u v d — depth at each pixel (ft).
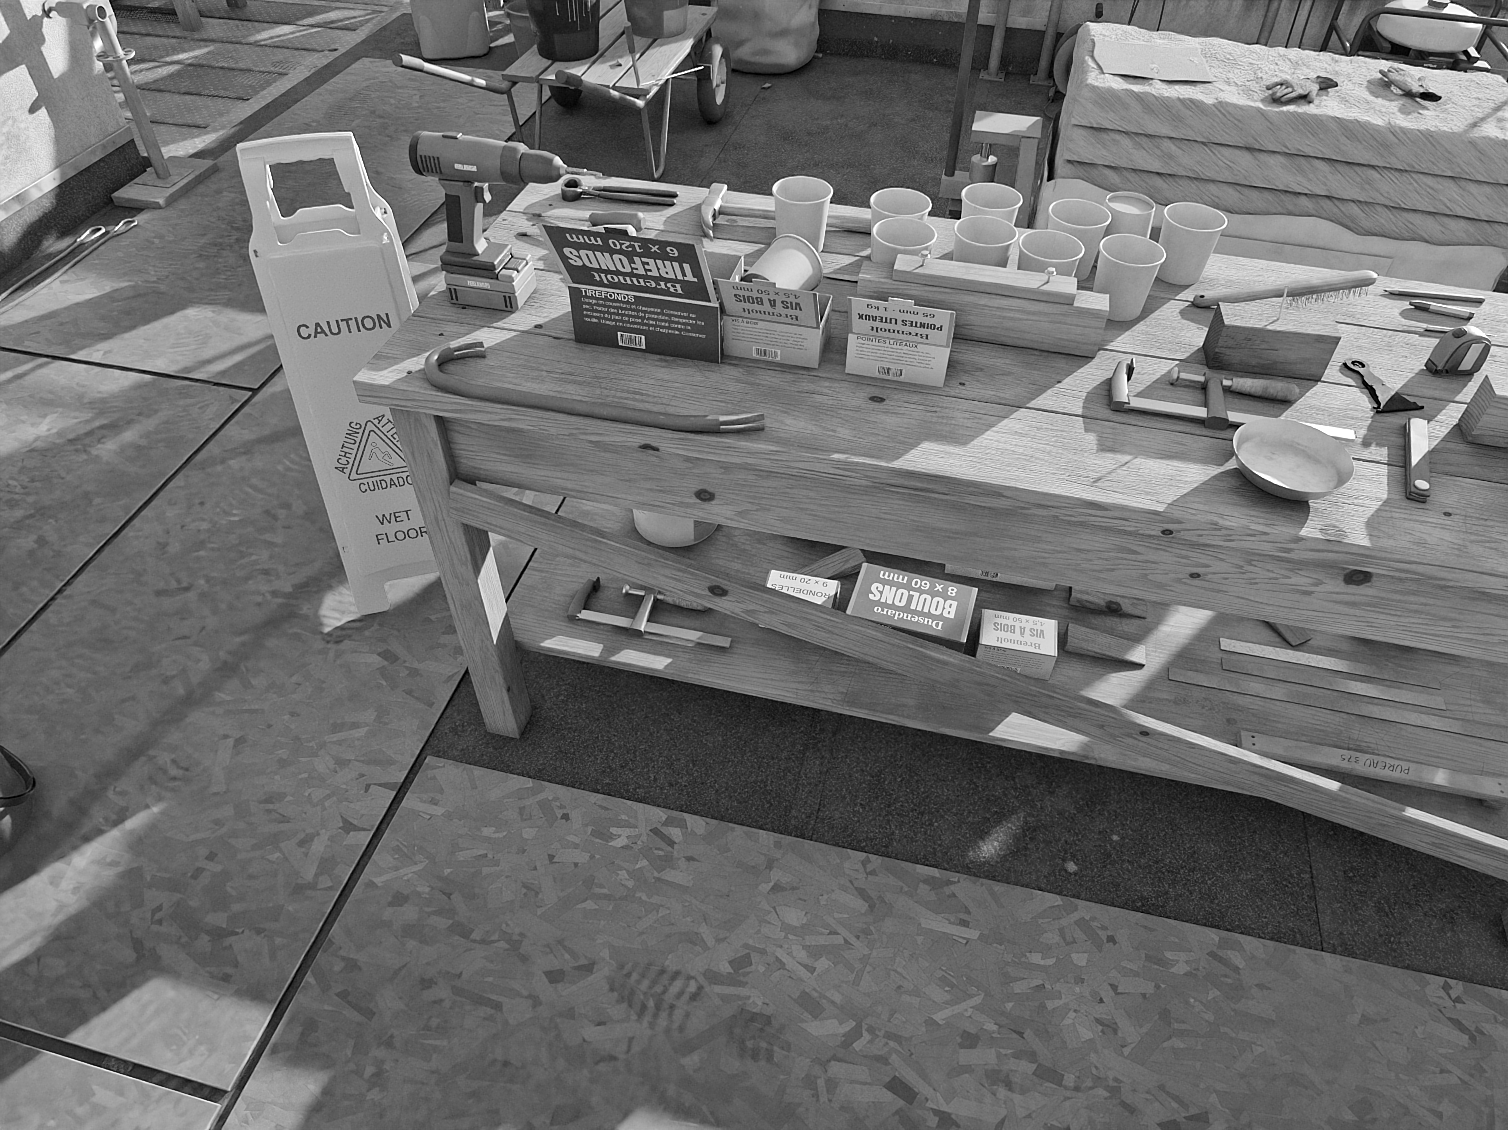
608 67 11.795
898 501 4.577
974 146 13.212
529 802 6.301
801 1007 5.451
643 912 5.813
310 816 6.204
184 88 14.281
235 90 14.239
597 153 12.896
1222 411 4.500
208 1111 5.030
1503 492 4.256
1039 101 14.343
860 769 6.546
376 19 16.368
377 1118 5.027
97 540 7.845
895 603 6.127
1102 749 5.809
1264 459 4.308
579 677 7.029
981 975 5.587
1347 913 5.888
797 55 14.624
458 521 5.274
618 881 5.944
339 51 15.339
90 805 6.225
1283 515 4.130
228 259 10.868
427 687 6.909
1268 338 4.687
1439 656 6.330
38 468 8.435
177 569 7.644
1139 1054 5.301
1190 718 5.970
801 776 6.493
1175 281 5.387
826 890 5.926
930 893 5.922
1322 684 6.153
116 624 7.250
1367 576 4.255
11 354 9.591
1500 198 8.180
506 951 5.639
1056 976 5.588
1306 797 5.116
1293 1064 5.271
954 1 14.629
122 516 8.042
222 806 6.240
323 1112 5.041
